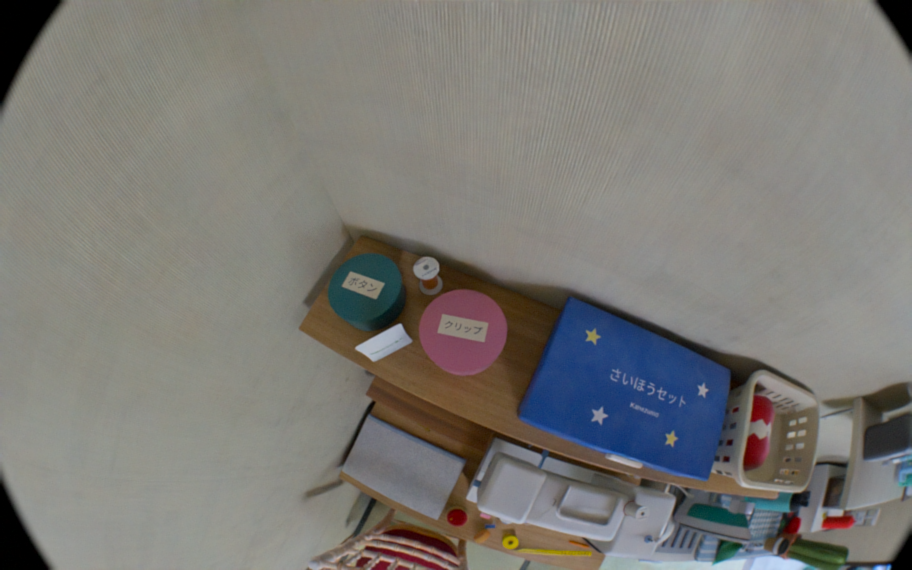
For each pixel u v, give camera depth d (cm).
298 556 55.5
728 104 8.8
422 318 31.2
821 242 9.9
